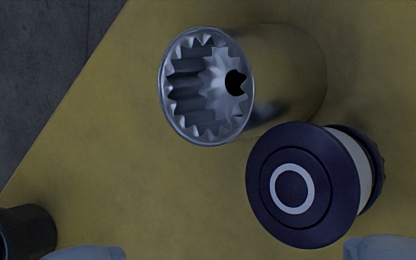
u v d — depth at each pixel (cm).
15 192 35.6
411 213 24.4
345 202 21.2
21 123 177.2
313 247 22.1
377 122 24.7
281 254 27.5
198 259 29.8
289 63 23.7
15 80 176.5
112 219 32.2
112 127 31.5
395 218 24.8
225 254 29.0
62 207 33.9
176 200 30.0
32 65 172.5
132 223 31.6
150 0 29.5
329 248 26.3
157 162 30.4
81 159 32.8
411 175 24.3
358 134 23.5
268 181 22.3
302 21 25.8
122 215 31.8
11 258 31.7
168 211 30.3
